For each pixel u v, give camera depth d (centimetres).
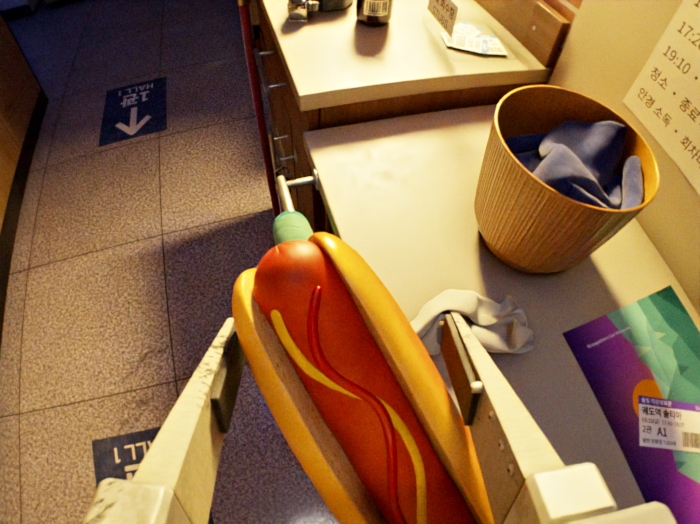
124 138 187.3
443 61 63.8
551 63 65.0
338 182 56.3
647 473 37.0
